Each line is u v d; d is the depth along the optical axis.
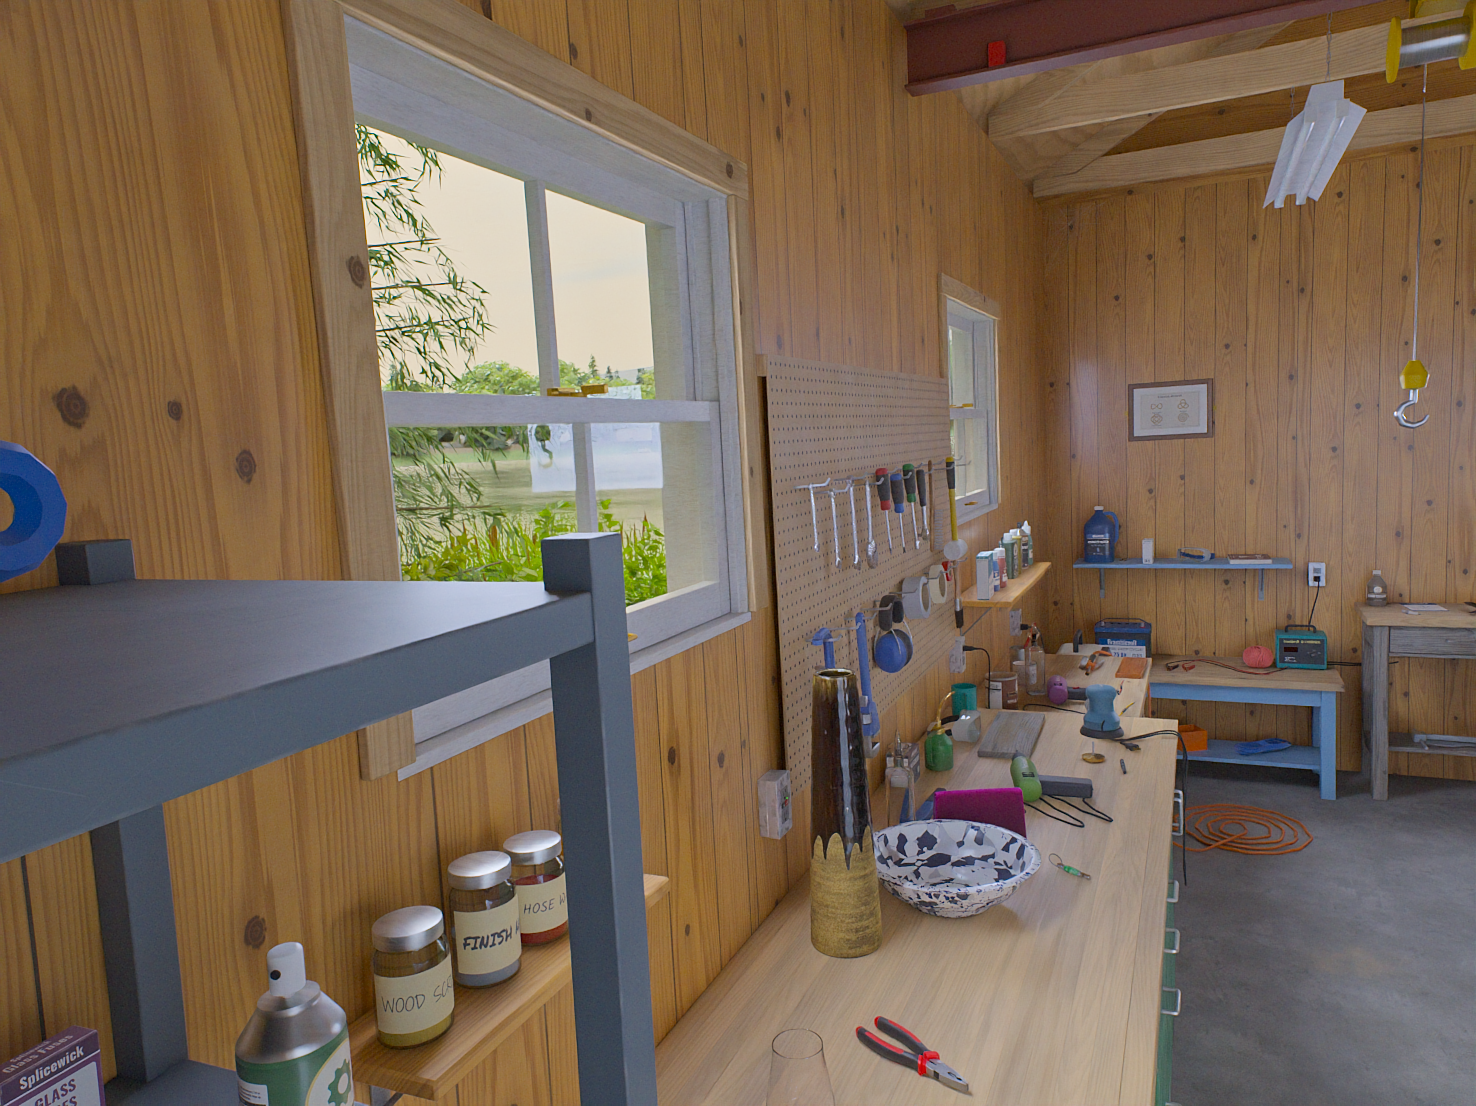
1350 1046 2.995
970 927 1.909
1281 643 5.050
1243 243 5.123
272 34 0.945
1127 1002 1.645
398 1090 0.936
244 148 0.916
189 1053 0.866
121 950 0.787
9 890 0.738
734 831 1.857
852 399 2.413
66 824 0.315
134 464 0.820
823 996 1.702
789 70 2.118
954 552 3.157
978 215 3.914
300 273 0.969
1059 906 1.975
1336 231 4.964
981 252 3.969
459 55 1.152
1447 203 4.785
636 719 1.536
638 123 1.515
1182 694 5.054
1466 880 3.991
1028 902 1.997
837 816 1.801
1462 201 4.763
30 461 0.430
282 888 0.949
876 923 1.838
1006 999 1.668
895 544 2.751
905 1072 1.494
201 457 0.873
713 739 1.778
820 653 2.204
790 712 2.041
